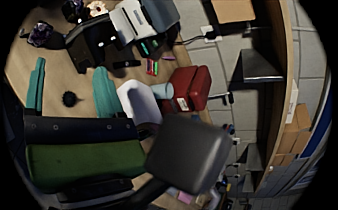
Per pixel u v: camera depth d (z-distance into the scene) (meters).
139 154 0.112
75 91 0.335
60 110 0.296
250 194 2.209
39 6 0.200
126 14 0.435
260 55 0.535
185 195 0.805
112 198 0.069
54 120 0.082
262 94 0.757
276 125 0.599
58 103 0.292
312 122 0.686
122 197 0.075
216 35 0.630
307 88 0.573
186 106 0.634
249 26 0.473
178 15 0.533
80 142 0.089
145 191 0.057
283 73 0.407
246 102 0.845
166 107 0.611
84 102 0.359
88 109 0.368
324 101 0.498
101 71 0.162
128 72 0.503
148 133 0.358
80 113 0.346
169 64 0.736
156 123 0.322
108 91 0.150
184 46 0.730
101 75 0.158
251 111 0.876
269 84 0.695
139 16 0.430
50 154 0.065
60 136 0.079
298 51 0.483
